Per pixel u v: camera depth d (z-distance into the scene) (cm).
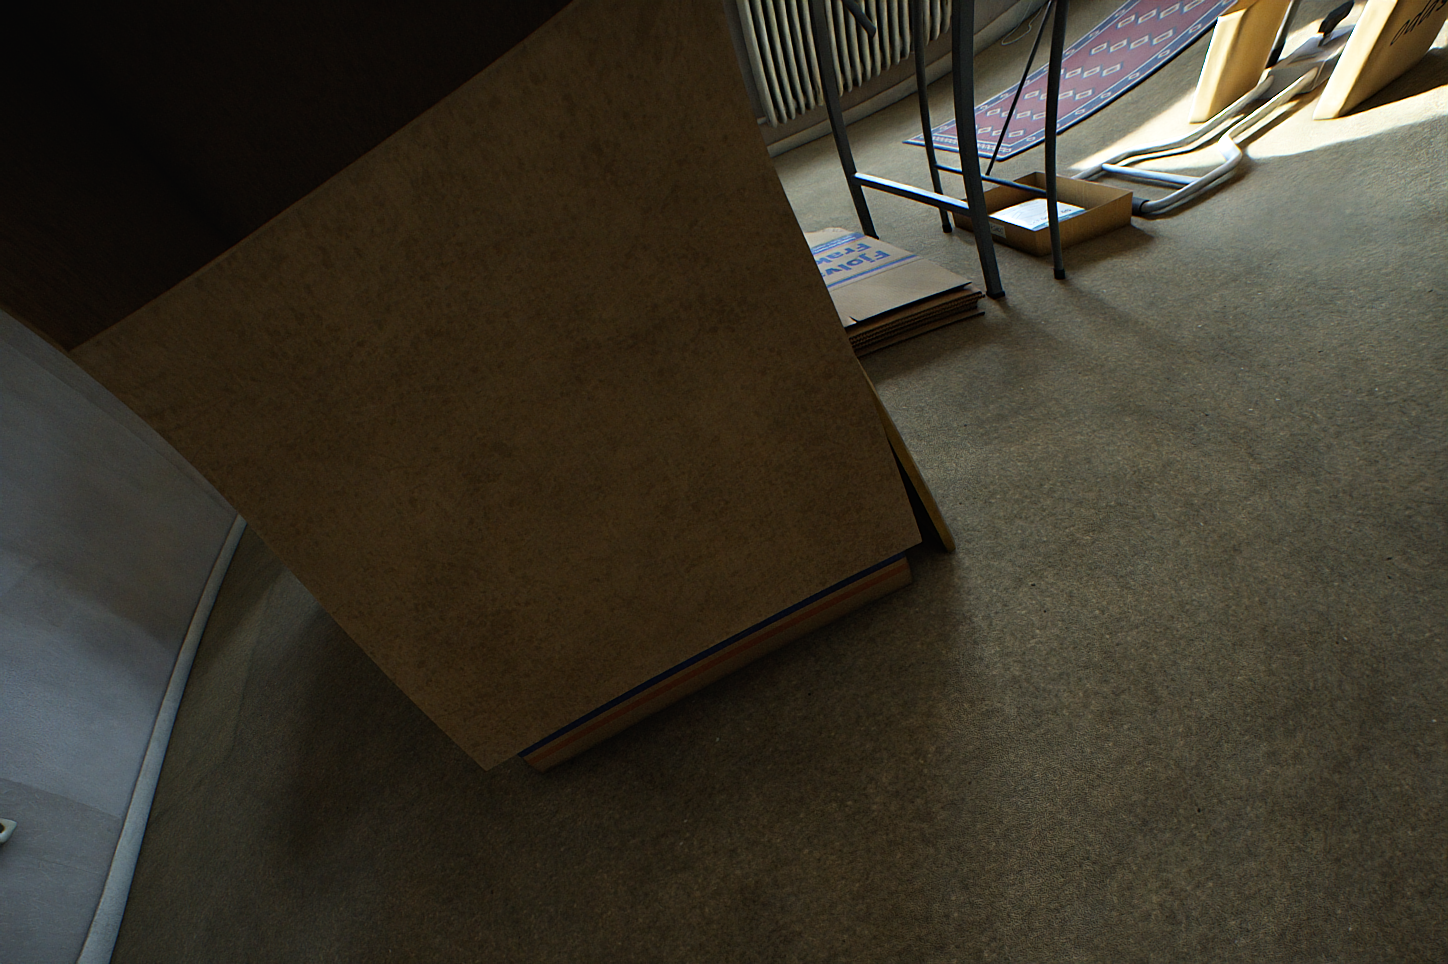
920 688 89.0
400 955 96.8
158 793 159.9
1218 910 63.6
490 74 38.9
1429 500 74.6
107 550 175.9
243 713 156.3
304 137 67.1
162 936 125.9
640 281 52.5
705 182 47.1
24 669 141.3
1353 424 84.9
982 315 129.1
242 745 148.2
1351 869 59.1
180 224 63.6
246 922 115.3
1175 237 126.3
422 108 68.0
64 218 49.8
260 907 115.5
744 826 87.9
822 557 79.0
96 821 141.5
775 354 61.0
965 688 86.8
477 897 96.9
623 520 69.4
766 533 75.0
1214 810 68.6
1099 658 82.3
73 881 130.9
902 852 79.4
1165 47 180.1
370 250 43.6
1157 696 77.2
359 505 58.9
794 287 56.3
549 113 40.9
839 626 98.2
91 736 149.1
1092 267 129.3
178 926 125.0
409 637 70.8
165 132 65.0
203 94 64.0
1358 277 100.2
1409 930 54.0
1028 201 152.2
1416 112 116.9
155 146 65.5
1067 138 175.0
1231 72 142.1
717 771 93.2
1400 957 53.3
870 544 79.3
